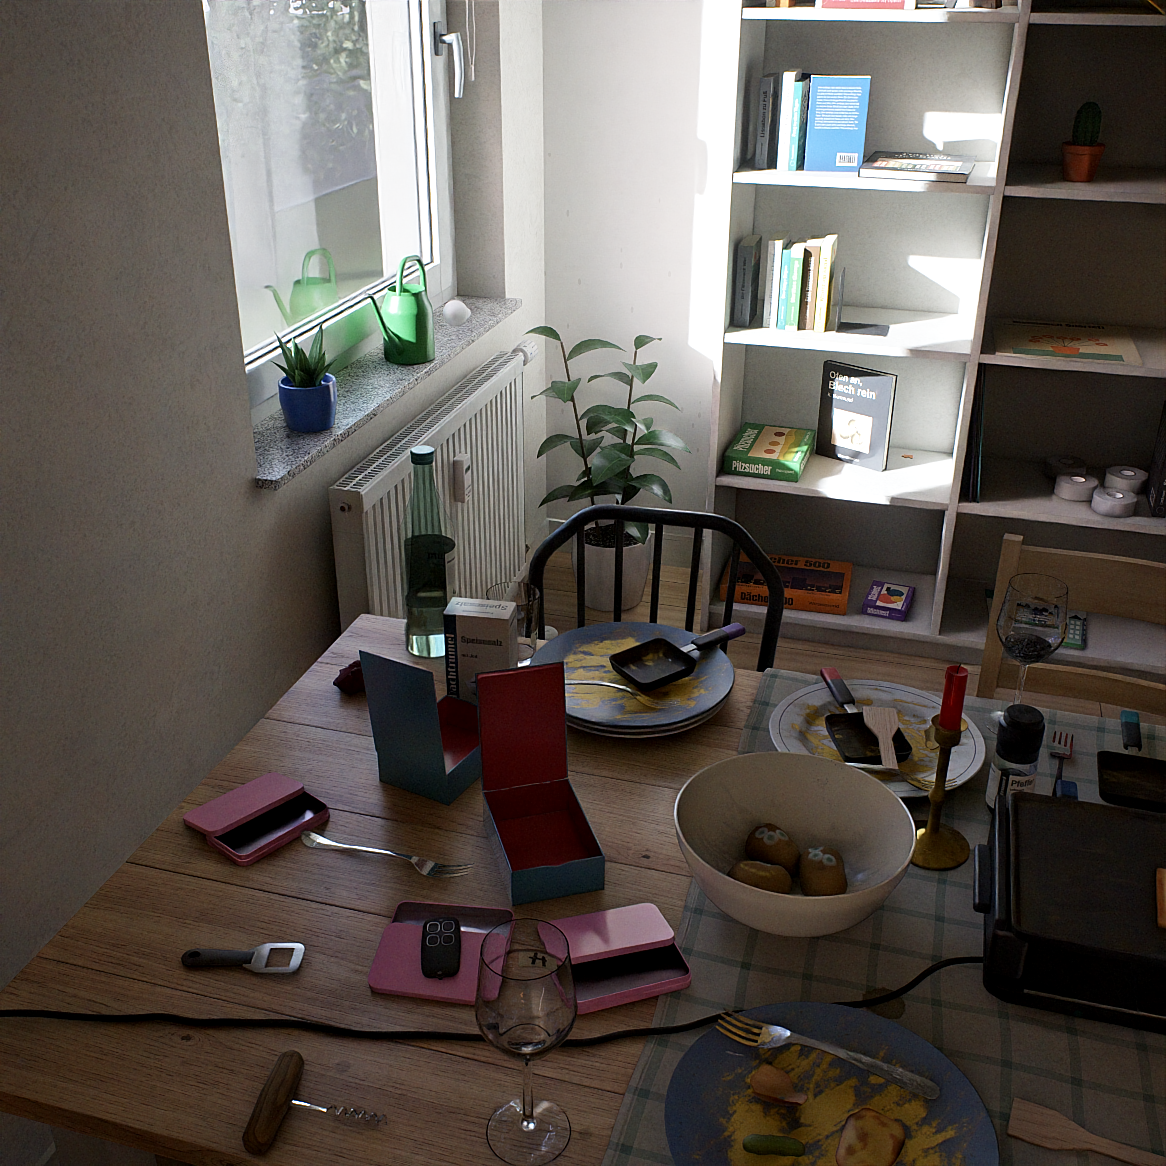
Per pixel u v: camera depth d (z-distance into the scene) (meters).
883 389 3.168
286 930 1.283
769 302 3.073
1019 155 3.027
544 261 3.491
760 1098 1.077
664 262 3.398
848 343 2.978
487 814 1.401
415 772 1.475
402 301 2.658
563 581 3.675
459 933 1.236
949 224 3.137
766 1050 1.129
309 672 1.739
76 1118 1.087
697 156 3.257
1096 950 1.124
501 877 1.357
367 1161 1.039
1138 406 3.195
